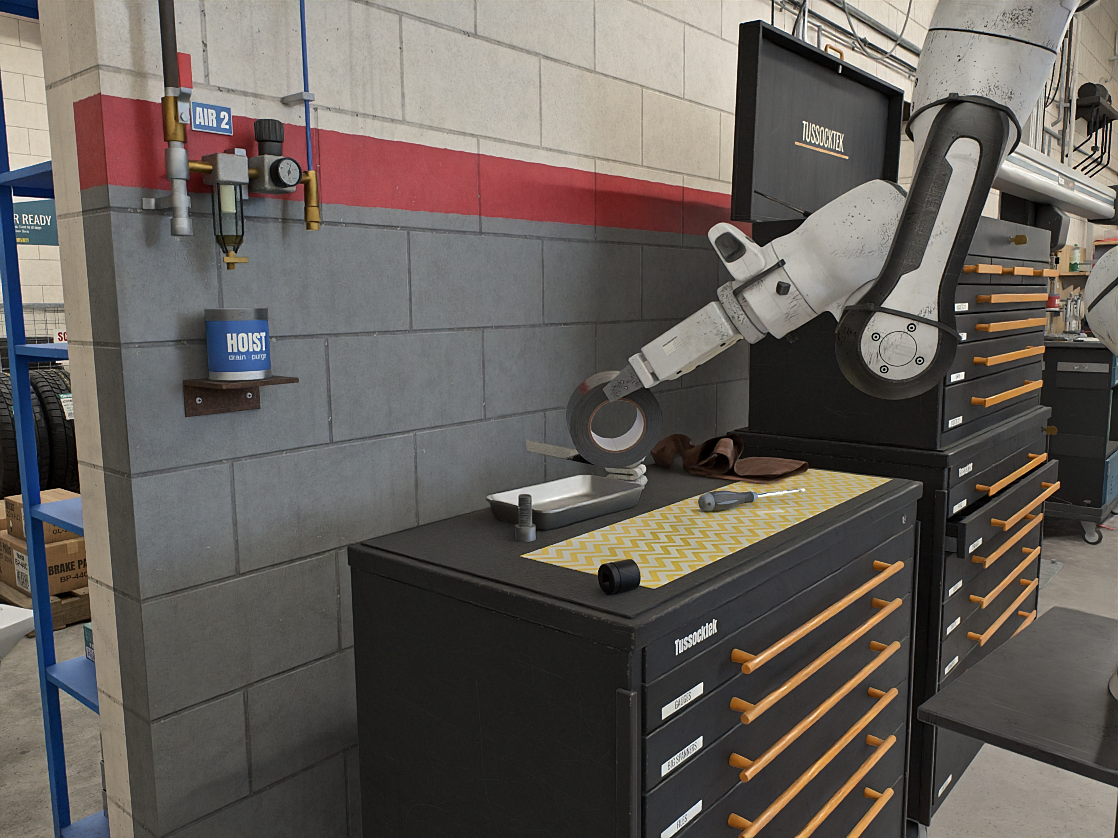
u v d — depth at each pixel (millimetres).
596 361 2249
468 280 1883
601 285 2239
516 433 2038
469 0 1821
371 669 1261
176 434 1417
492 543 1250
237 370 1380
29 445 1857
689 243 2540
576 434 964
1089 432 4541
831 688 1391
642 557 1172
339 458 1664
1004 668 798
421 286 1784
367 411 1705
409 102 1723
